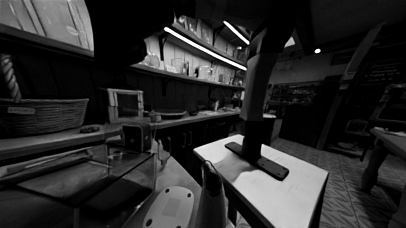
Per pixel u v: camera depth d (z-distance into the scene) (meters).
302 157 2.122
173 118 0.836
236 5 0.281
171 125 0.761
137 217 0.237
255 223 0.247
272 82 5.930
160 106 1.023
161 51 0.945
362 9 3.154
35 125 0.495
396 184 1.821
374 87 2.107
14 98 0.451
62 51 0.545
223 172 0.318
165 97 1.039
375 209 1.376
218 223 0.135
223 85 1.276
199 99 1.358
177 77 0.852
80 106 0.568
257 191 0.274
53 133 0.526
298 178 0.338
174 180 0.314
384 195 1.586
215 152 0.414
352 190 1.561
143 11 0.249
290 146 2.511
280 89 5.727
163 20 0.277
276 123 4.508
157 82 0.966
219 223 0.136
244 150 0.391
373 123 2.789
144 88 0.908
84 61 0.702
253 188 0.280
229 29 1.284
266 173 0.336
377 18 3.552
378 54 2.369
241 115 0.380
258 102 0.341
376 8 3.189
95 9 0.217
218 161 0.363
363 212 1.313
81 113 0.580
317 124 2.521
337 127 2.568
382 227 1.219
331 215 1.207
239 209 0.275
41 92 0.646
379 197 1.541
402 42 2.018
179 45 1.022
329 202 1.333
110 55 0.231
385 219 1.298
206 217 0.136
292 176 0.341
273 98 5.872
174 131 0.811
